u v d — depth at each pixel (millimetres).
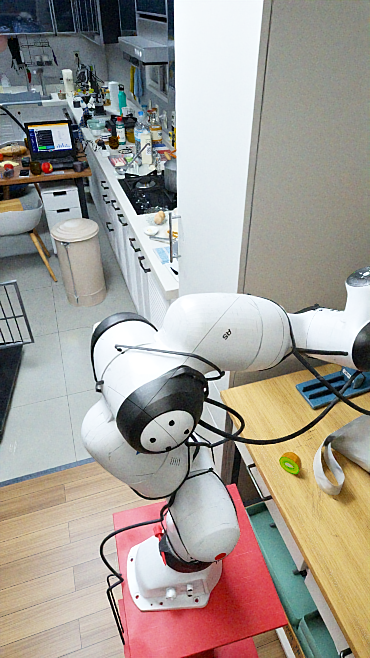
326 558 903
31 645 1481
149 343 542
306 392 1253
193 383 501
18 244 3835
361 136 957
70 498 1910
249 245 1043
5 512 1860
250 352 546
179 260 1631
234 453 1409
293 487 1033
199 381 515
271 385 1300
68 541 1760
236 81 890
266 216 1007
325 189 1014
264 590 946
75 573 1663
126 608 919
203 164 1175
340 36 811
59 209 3640
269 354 563
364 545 924
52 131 3334
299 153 934
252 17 780
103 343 565
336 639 898
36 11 4470
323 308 787
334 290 1238
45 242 3863
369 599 842
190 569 867
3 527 1807
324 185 1006
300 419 1196
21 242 3865
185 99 1210
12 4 4376
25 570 1673
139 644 869
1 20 4425
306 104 872
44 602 1585
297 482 1043
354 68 858
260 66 801
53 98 4920
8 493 1930
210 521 684
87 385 2457
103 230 4052
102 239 3905
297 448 1121
